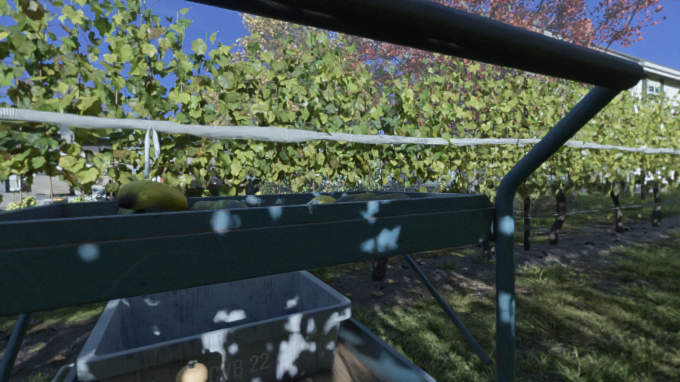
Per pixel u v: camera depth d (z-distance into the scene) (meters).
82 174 1.689
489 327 1.862
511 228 0.465
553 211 7.311
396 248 0.404
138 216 0.281
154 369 0.683
